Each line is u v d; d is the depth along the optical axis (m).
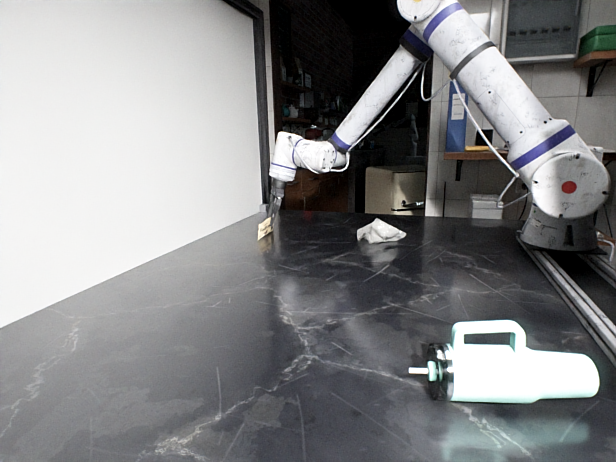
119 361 0.613
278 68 2.173
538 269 0.970
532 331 0.667
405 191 2.500
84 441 0.445
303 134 4.498
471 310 0.757
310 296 0.850
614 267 0.883
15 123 0.738
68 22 0.830
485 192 1.878
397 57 1.154
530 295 0.816
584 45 1.510
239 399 0.516
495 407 0.483
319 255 1.144
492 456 0.408
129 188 1.044
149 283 0.954
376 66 6.493
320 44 4.884
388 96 1.223
